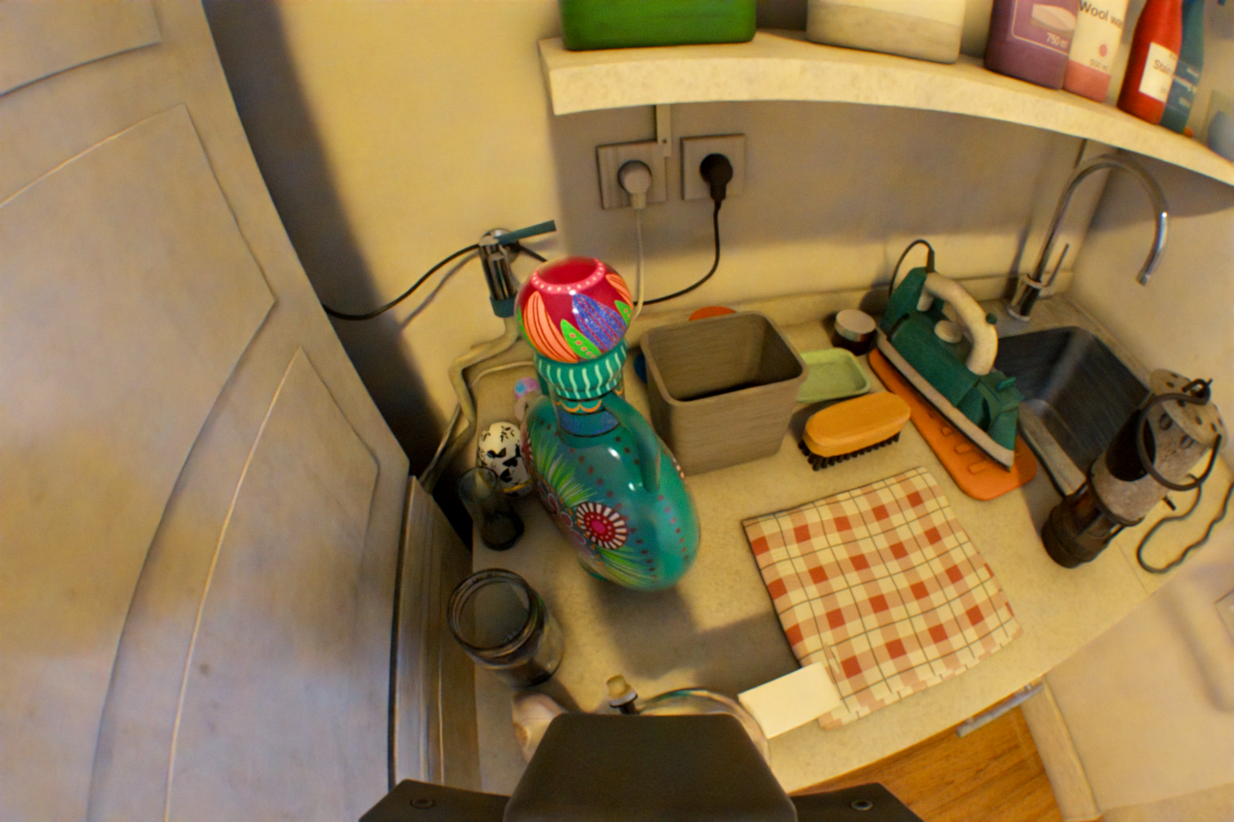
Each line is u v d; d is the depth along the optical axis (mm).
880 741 323
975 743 901
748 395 452
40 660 75
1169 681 492
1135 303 599
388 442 455
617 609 442
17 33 58
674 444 501
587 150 507
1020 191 606
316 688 239
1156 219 384
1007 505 466
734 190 559
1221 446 211
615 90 191
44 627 82
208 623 170
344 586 311
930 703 337
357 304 588
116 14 107
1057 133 527
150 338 164
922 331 566
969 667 350
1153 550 375
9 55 58
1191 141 287
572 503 345
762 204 589
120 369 144
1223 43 241
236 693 172
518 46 410
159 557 152
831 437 505
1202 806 338
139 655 123
